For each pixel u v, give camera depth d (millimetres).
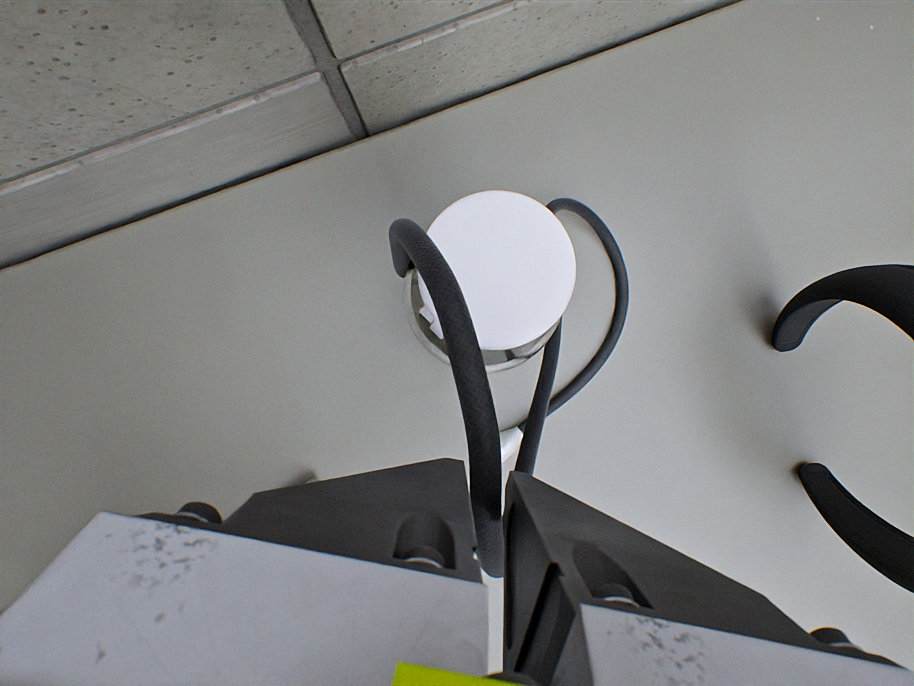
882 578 361
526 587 92
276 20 230
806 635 74
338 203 359
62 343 359
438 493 101
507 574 111
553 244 150
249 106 287
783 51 360
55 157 270
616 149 360
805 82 360
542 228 150
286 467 359
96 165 289
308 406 359
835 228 360
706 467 360
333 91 310
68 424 359
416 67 308
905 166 360
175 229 359
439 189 359
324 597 59
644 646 62
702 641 64
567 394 352
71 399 359
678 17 368
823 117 360
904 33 360
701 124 360
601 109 360
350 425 359
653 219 360
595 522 104
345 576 62
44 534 359
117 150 285
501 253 150
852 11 360
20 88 217
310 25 247
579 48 360
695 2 355
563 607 71
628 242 360
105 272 359
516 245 150
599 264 360
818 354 360
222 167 343
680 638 64
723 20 360
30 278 358
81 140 264
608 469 360
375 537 76
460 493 104
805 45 360
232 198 359
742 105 360
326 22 242
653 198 360
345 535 74
